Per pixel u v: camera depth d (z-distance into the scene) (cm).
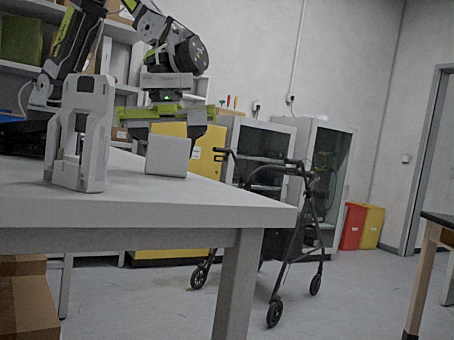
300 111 374.1
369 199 451.8
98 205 37.0
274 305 199.4
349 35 391.6
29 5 213.0
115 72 275.0
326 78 384.9
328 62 382.6
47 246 38.9
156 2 281.9
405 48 424.1
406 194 411.2
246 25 325.5
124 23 238.4
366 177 445.1
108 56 237.6
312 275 300.6
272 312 199.3
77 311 189.6
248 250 51.7
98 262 261.4
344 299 258.6
